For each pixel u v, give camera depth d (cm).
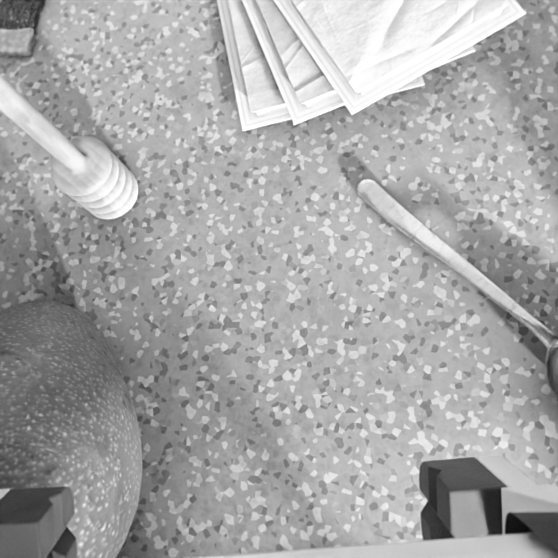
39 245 21.7
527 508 9.1
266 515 18.3
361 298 19.5
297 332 19.5
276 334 19.6
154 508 18.8
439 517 10.6
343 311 19.5
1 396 13.2
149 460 19.2
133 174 21.8
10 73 23.7
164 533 18.6
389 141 20.6
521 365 18.2
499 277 19.0
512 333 18.5
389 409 18.5
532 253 19.0
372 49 19.5
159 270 20.8
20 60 23.8
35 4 24.0
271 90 21.1
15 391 13.4
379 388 18.7
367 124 20.9
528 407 17.9
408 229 19.4
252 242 20.5
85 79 23.1
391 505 17.8
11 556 9.1
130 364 20.1
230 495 18.6
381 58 19.4
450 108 20.6
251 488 18.5
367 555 5.9
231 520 18.4
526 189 19.5
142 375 19.9
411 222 19.5
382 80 19.5
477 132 20.3
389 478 18.0
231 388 19.4
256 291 20.1
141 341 20.2
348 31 19.8
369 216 20.1
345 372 19.0
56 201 22.0
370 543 17.7
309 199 20.6
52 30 23.9
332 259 19.9
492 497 9.5
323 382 19.0
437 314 19.0
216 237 20.7
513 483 9.6
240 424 19.1
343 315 19.4
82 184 19.0
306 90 20.2
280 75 20.8
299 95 20.2
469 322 18.8
